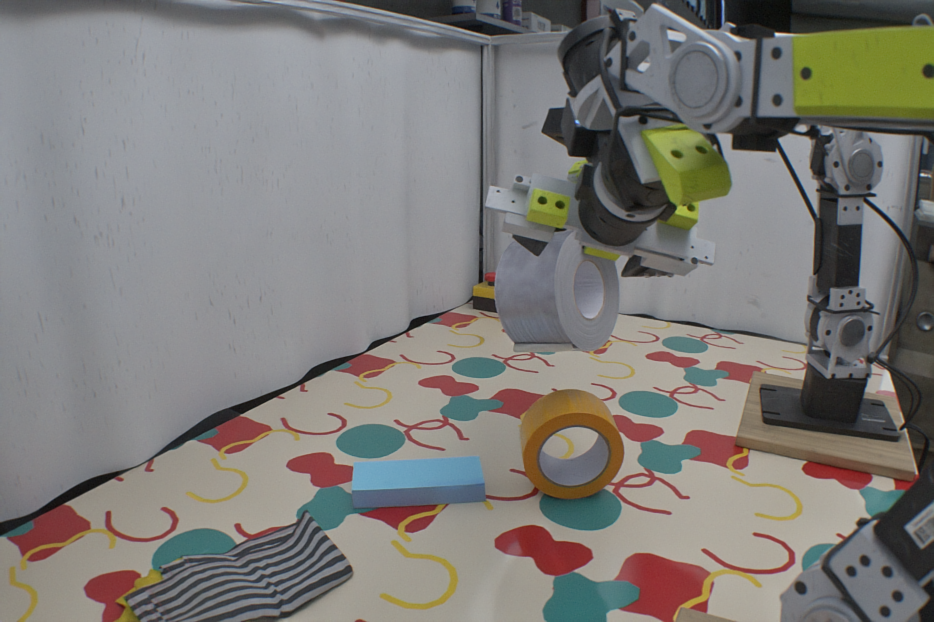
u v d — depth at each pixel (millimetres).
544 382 980
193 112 739
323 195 992
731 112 283
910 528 216
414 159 1193
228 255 843
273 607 487
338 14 878
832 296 704
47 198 585
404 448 785
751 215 1126
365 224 1082
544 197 454
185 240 776
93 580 514
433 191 1257
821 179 693
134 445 721
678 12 4488
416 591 531
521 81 1299
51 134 569
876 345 1041
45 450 626
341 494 683
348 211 1027
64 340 636
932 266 1444
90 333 655
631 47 328
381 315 1173
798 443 724
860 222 669
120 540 579
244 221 854
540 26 2003
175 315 777
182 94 717
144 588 482
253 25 780
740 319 1204
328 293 1047
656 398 912
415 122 1170
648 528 609
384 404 910
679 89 300
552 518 635
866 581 236
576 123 461
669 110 346
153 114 680
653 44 312
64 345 638
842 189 658
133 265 692
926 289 1472
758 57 258
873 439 715
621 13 370
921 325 1505
